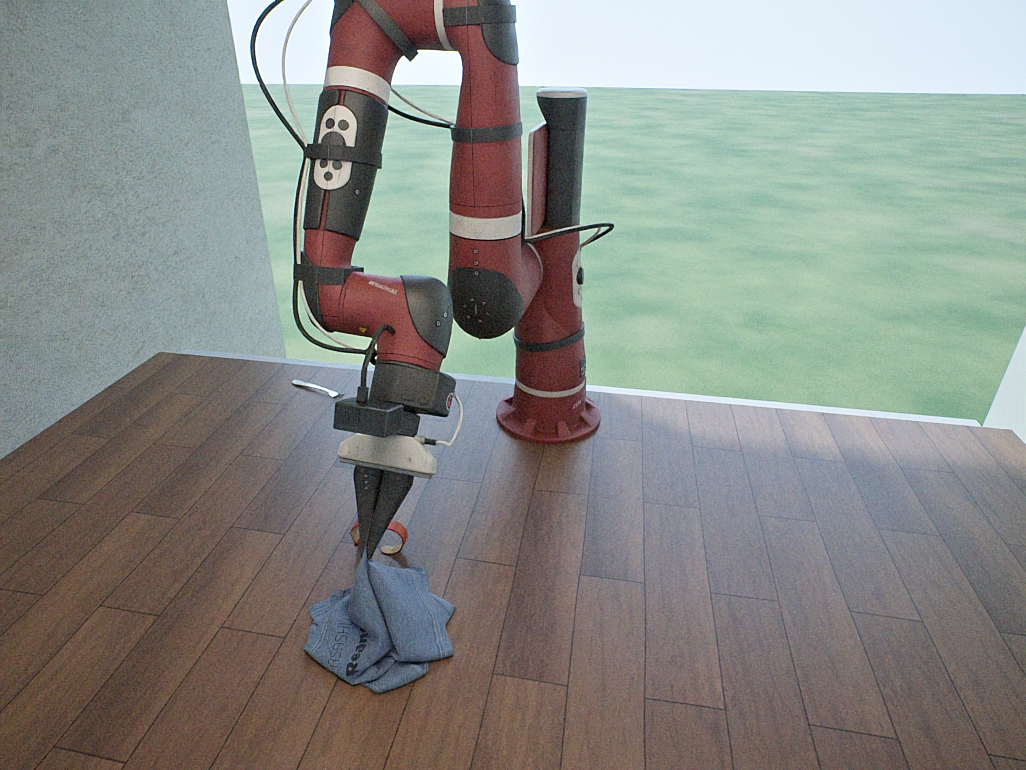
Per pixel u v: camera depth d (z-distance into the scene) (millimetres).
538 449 1203
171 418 1296
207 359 1531
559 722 725
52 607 868
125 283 1744
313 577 919
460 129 852
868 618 854
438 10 790
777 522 1022
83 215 1583
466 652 808
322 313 843
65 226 1533
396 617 779
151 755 690
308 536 994
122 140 1687
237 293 2290
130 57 1690
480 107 828
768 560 949
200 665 789
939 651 808
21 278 1428
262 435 1243
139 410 1324
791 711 736
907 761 686
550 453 1191
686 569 933
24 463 1160
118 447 1205
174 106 1875
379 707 741
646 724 723
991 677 776
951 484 1108
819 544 978
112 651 806
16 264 1413
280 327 2622
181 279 1976
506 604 877
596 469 1148
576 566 939
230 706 741
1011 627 841
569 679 774
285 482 1113
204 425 1274
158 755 690
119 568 932
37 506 1054
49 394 1528
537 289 1104
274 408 1332
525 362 1207
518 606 874
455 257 945
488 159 860
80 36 1529
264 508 1052
